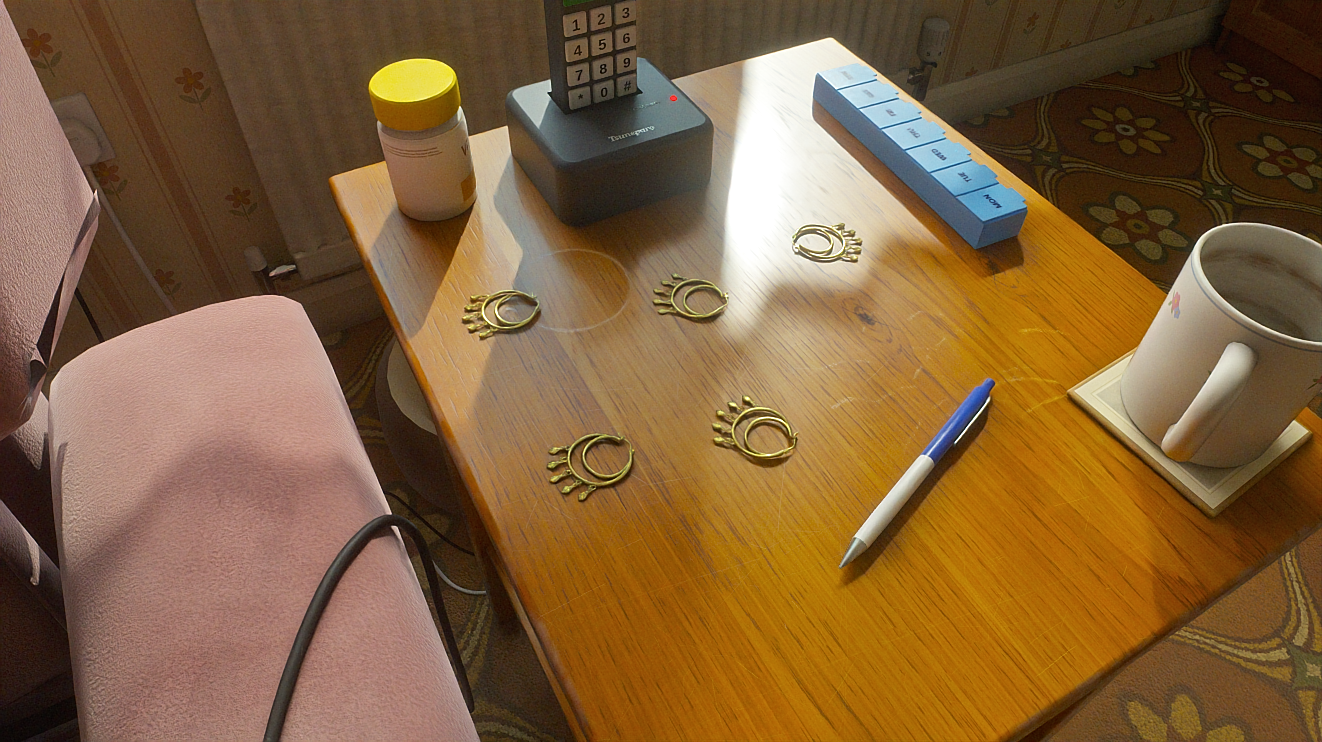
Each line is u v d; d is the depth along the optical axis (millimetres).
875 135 591
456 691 382
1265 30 1822
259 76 978
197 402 427
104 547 376
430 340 480
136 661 341
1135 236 1513
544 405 451
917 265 525
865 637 369
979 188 542
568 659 361
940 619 375
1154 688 978
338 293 1289
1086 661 362
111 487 395
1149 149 1692
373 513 417
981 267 525
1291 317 417
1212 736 941
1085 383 460
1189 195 1596
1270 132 1747
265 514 385
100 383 443
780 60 683
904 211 560
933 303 504
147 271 1077
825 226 545
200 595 357
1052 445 437
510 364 469
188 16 945
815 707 349
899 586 385
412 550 1089
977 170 554
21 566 417
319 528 387
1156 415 421
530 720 952
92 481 400
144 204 1065
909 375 467
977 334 488
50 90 923
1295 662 997
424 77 501
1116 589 384
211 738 318
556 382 461
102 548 377
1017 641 368
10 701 455
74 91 937
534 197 564
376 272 516
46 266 341
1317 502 415
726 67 675
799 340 483
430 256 526
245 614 352
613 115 548
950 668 360
